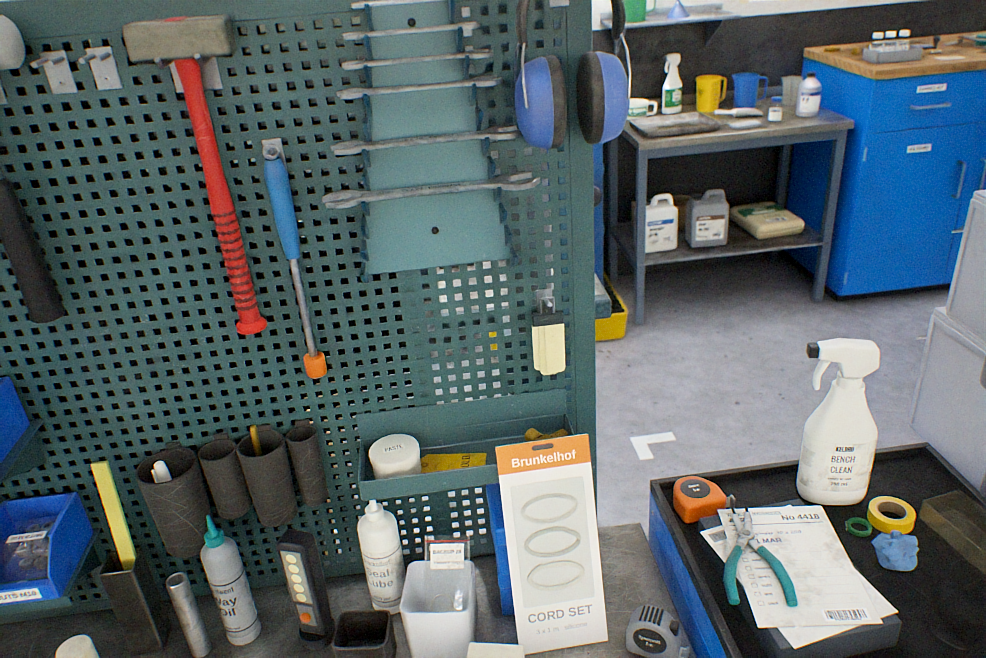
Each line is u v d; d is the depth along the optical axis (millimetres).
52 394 1016
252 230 971
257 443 1044
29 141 869
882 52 3327
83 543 1082
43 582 985
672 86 3661
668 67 3782
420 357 1064
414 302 1024
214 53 809
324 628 1099
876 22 3807
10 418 979
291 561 1035
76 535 1065
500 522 1061
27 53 848
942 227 3640
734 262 4326
